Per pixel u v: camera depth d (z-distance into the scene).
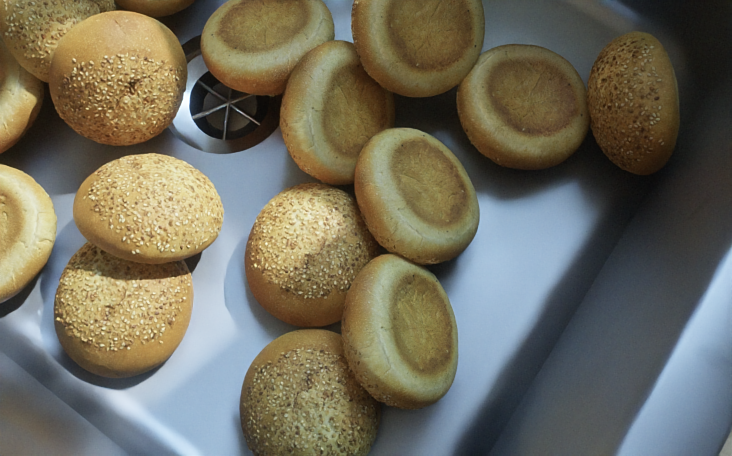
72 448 0.312
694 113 0.421
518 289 0.410
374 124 0.408
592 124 0.413
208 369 0.396
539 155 0.400
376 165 0.377
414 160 0.392
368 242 0.390
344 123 0.394
